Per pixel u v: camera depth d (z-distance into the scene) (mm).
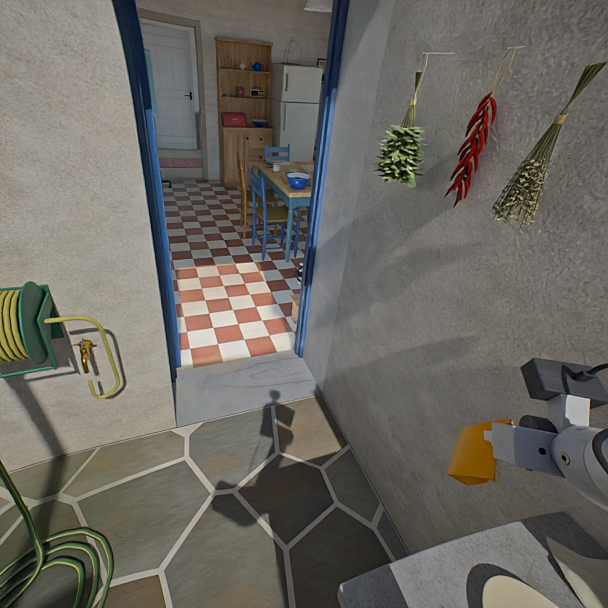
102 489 1816
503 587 832
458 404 1263
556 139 832
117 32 1143
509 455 484
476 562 875
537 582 875
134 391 1880
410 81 1300
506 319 1047
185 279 3491
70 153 1254
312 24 5610
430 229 1286
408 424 1549
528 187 885
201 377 2452
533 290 964
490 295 1087
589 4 861
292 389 2418
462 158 1054
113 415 1918
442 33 1161
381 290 1611
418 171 1309
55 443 1888
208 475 1895
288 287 3501
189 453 1992
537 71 922
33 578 1555
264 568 1585
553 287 919
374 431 1825
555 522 975
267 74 5665
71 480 1848
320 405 2324
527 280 976
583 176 846
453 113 1139
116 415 1924
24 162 1232
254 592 1524
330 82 1775
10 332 1222
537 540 935
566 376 494
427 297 1341
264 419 2206
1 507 1769
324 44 5795
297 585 1550
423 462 1487
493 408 1129
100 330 1451
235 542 1654
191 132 7792
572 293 884
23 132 1194
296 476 1924
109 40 1146
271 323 3002
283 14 5429
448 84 1148
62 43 1125
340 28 1645
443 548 884
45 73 1144
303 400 2347
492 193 1042
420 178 1304
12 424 1746
